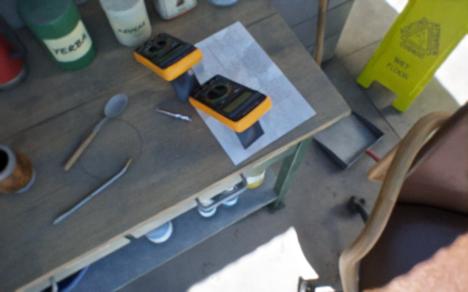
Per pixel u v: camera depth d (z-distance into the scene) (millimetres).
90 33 814
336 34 1723
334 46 1818
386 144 1735
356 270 1521
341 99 806
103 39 854
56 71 820
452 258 1006
